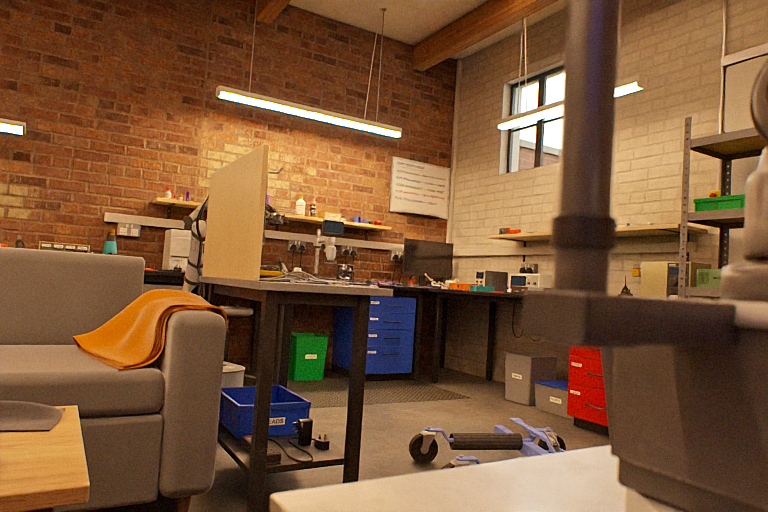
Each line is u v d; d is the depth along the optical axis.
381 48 4.543
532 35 4.654
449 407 3.531
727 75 3.175
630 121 3.778
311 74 4.680
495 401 3.818
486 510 0.437
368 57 4.965
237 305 3.936
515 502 0.458
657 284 3.196
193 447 1.620
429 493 0.465
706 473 0.322
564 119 0.277
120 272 2.162
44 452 0.894
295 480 2.082
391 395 3.789
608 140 0.268
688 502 0.333
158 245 4.053
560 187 0.276
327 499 0.439
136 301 1.945
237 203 1.900
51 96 3.716
